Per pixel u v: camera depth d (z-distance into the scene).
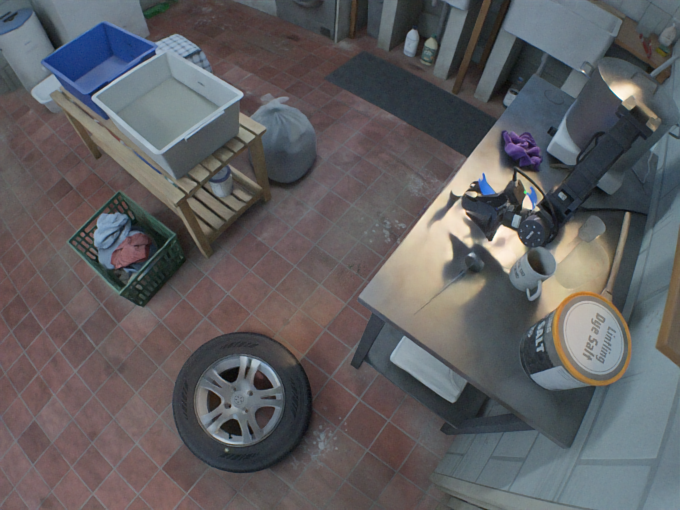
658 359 0.614
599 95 0.858
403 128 2.265
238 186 1.811
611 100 0.826
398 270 0.868
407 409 1.543
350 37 2.678
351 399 1.547
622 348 0.638
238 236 1.847
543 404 0.750
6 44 1.784
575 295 0.681
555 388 0.724
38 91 2.130
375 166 2.109
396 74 2.507
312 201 1.969
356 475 1.410
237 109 1.343
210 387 1.373
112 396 1.453
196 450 1.272
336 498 1.363
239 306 1.689
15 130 2.101
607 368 0.619
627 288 0.896
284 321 1.675
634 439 0.542
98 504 1.245
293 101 2.308
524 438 0.946
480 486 0.972
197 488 1.331
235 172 1.848
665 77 1.497
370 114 2.300
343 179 2.048
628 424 0.584
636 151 0.887
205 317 1.654
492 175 1.023
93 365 1.502
